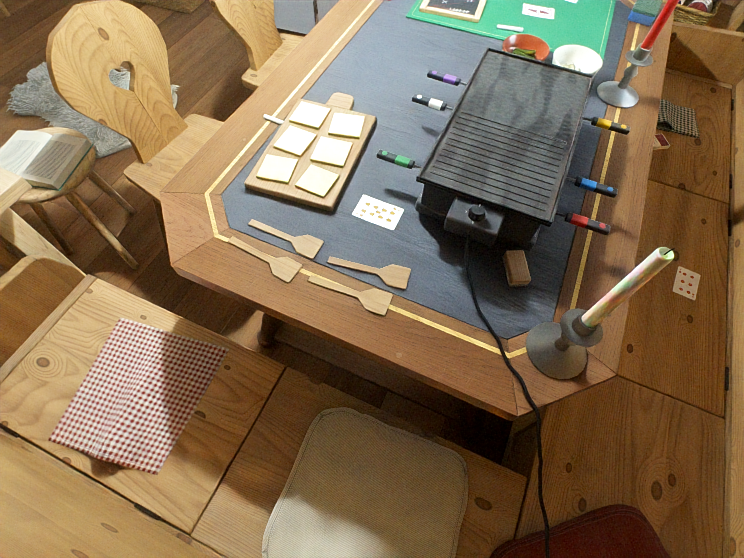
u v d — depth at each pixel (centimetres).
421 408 138.1
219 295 157.9
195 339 100.1
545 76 87.3
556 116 81.0
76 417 90.6
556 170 73.6
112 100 114.3
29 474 76.4
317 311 70.8
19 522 60.2
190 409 91.9
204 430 89.8
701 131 140.4
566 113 81.5
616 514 80.6
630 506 82.1
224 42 239.5
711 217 121.8
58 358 97.2
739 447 88.1
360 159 88.9
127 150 195.1
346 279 74.0
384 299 71.8
